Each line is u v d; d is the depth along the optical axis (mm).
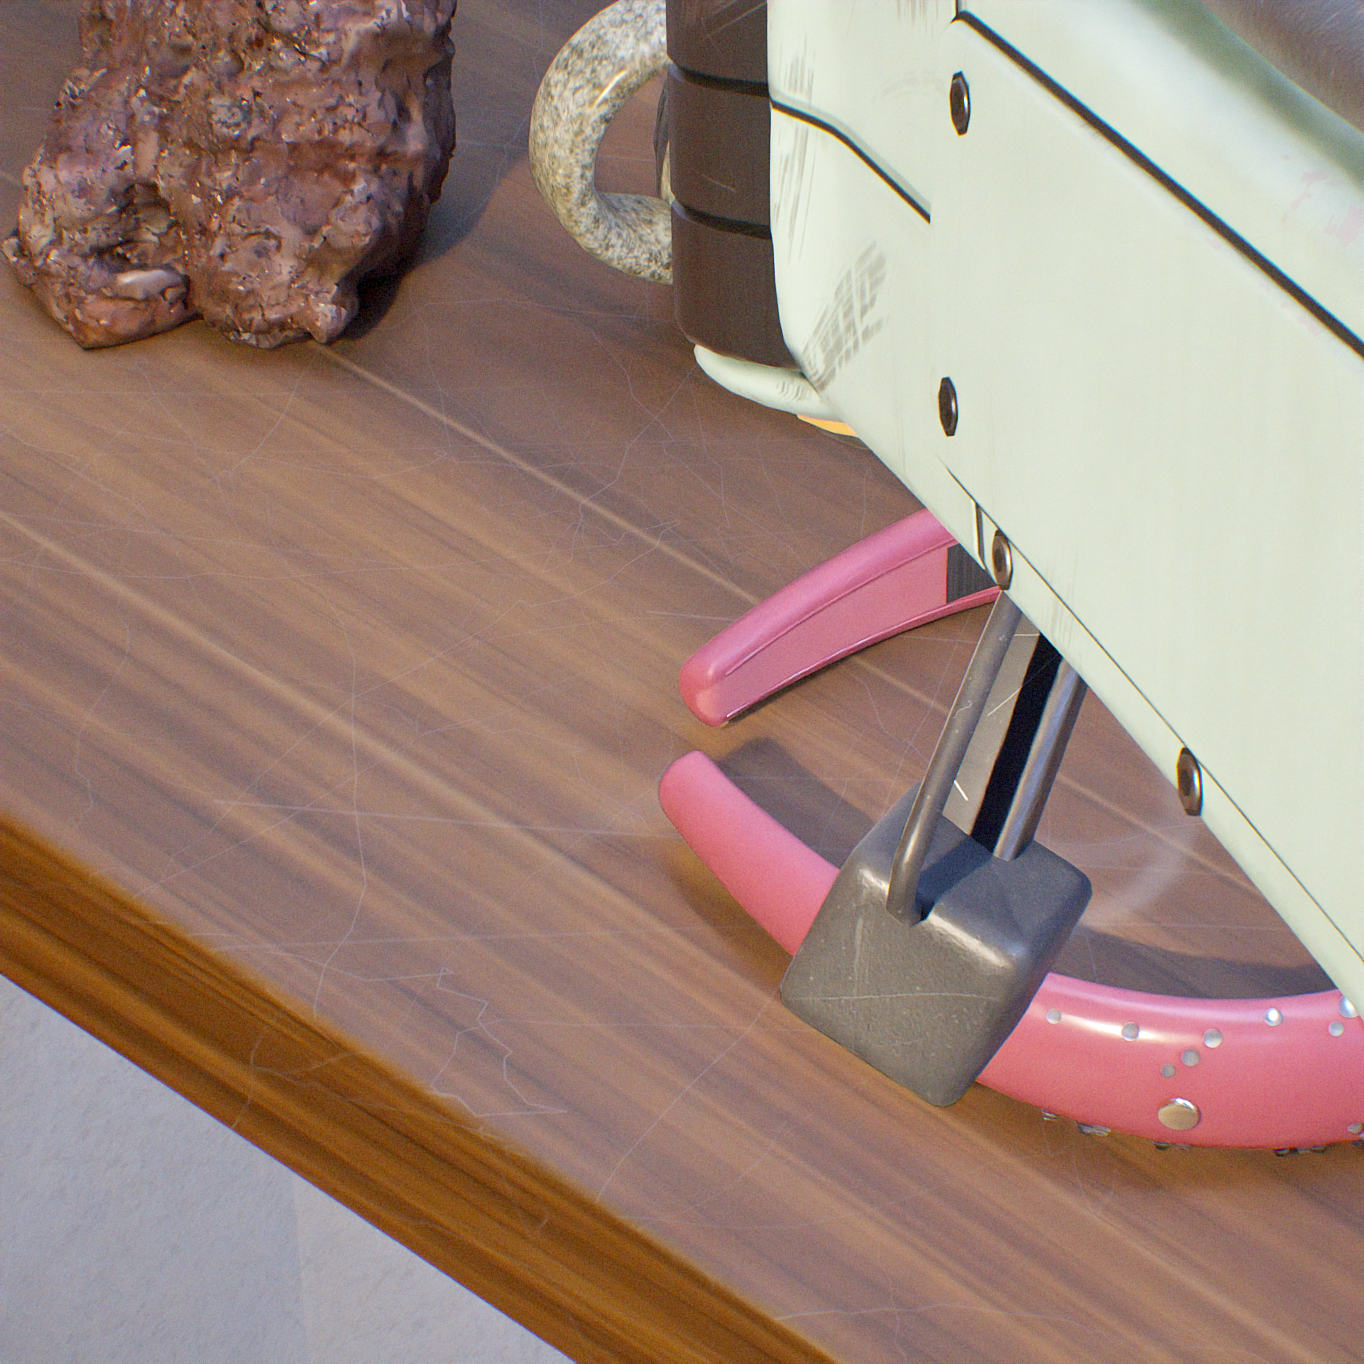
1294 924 234
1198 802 247
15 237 830
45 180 819
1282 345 224
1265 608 230
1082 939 711
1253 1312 655
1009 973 438
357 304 814
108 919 725
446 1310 1579
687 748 743
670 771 712
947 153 279
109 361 819
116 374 816
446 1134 689
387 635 764
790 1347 654
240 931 711
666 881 720
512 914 714
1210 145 236
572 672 757
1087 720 750
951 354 283
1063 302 259
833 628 745
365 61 798
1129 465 250
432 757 741
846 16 301
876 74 296
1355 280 216
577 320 829
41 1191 1324
